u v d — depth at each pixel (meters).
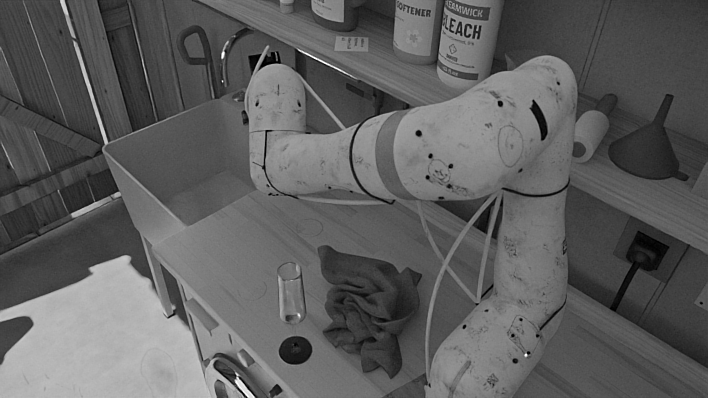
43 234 2.689
